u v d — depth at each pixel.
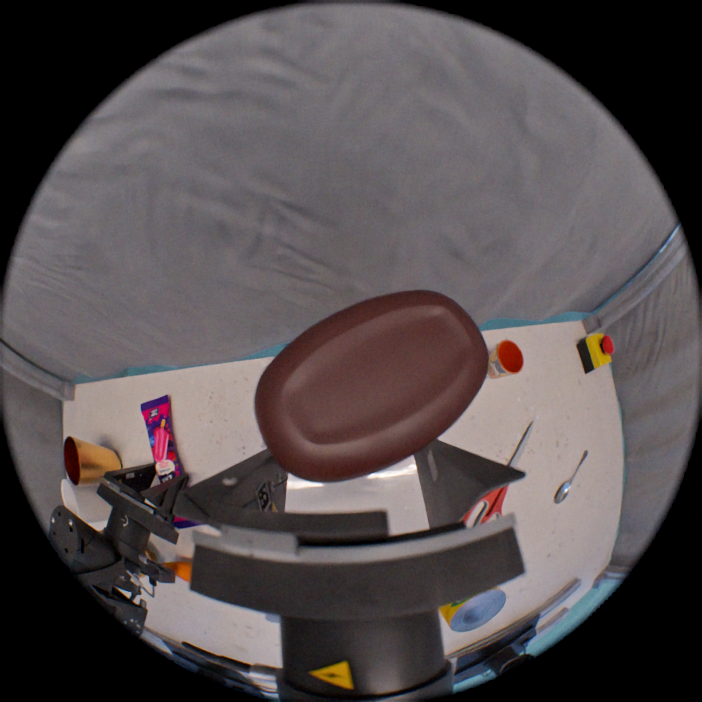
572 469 0.279
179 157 0.081
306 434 0.080
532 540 0.237
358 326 0.095
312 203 0.139
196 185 0.105
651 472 0.151
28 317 0.086
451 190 0.144
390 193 0.140
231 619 0.172
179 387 0.315
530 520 0.253
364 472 0.082
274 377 0.088
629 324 0.283
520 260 0.201
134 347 0.251
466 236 0.189
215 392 0.317
